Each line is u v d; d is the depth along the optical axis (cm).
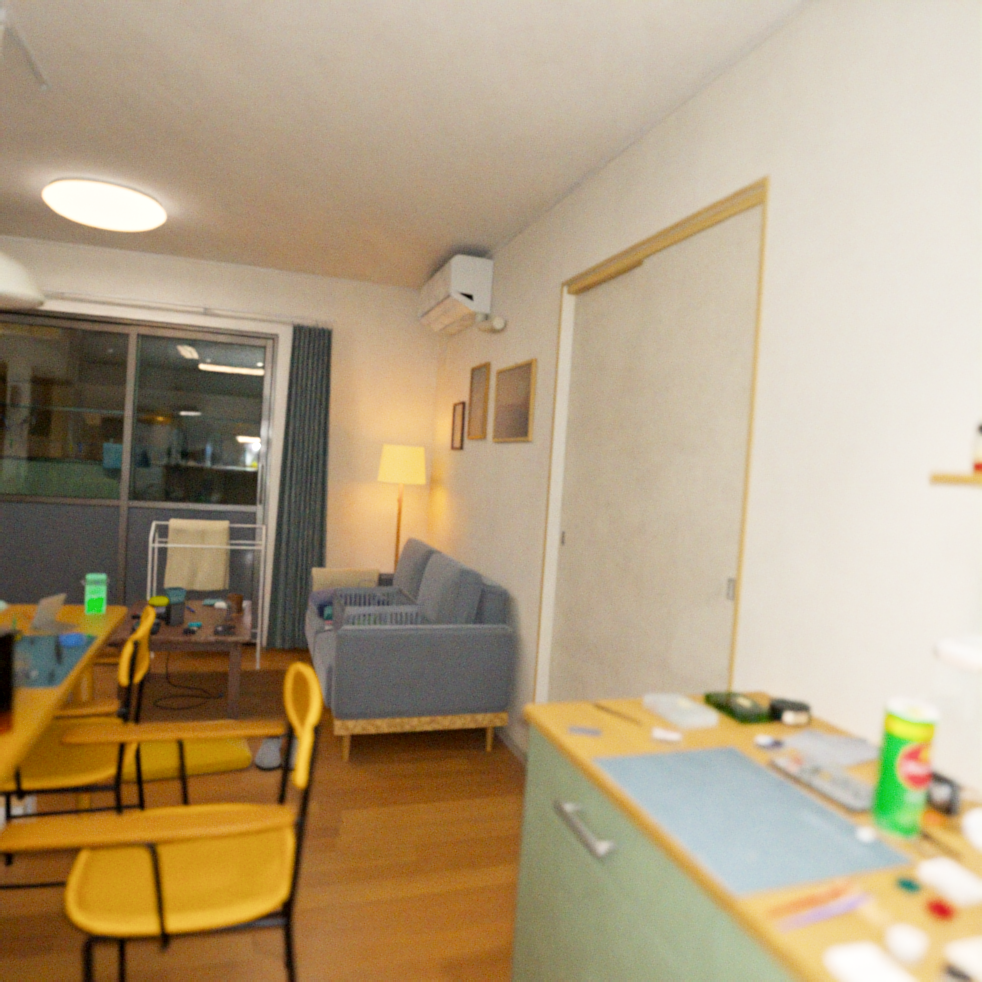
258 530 449.5
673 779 111.3
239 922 124.7
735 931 80.5
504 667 302.5
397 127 238.7
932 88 126.0
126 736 151.4
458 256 365.4
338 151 260.8
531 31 179.3
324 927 183.6
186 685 365.3
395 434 471.3
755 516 168.8
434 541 460.3
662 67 191.5
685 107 205.4
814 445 151.8
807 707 142.3
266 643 433.3
